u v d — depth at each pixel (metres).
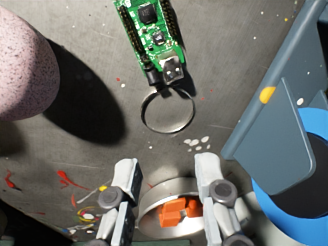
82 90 0.145
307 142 0.125
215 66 0.153
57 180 0.198
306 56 0.144
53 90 0.103
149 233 0.248
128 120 0.169
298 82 0.158
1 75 0.077
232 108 0.182
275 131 0.150
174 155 0.205
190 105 0.171
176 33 0.124
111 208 0.083
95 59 0.133
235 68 0.157
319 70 0.154
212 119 0.185
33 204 0.215
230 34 0.140
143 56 0.130
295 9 0.136
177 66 0.128
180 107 0.171
